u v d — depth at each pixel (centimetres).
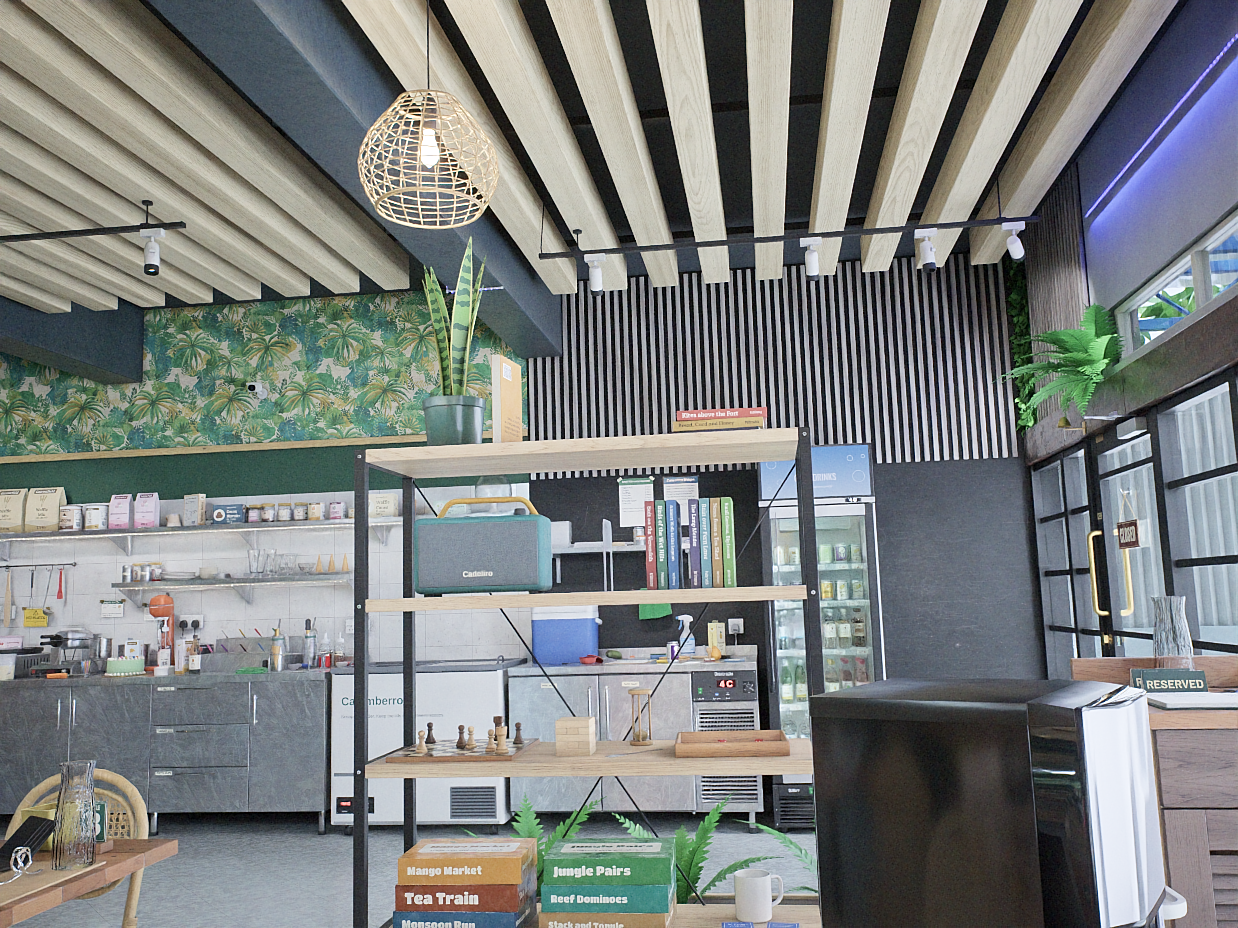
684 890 261.7
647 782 569.6
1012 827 118.0
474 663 651.6
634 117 403.6
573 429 672.2
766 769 216.3
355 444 689.7
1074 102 383.7
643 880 223.3
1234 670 236.1
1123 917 115.1
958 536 632.1
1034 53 347.9
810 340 658.6
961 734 122.0
